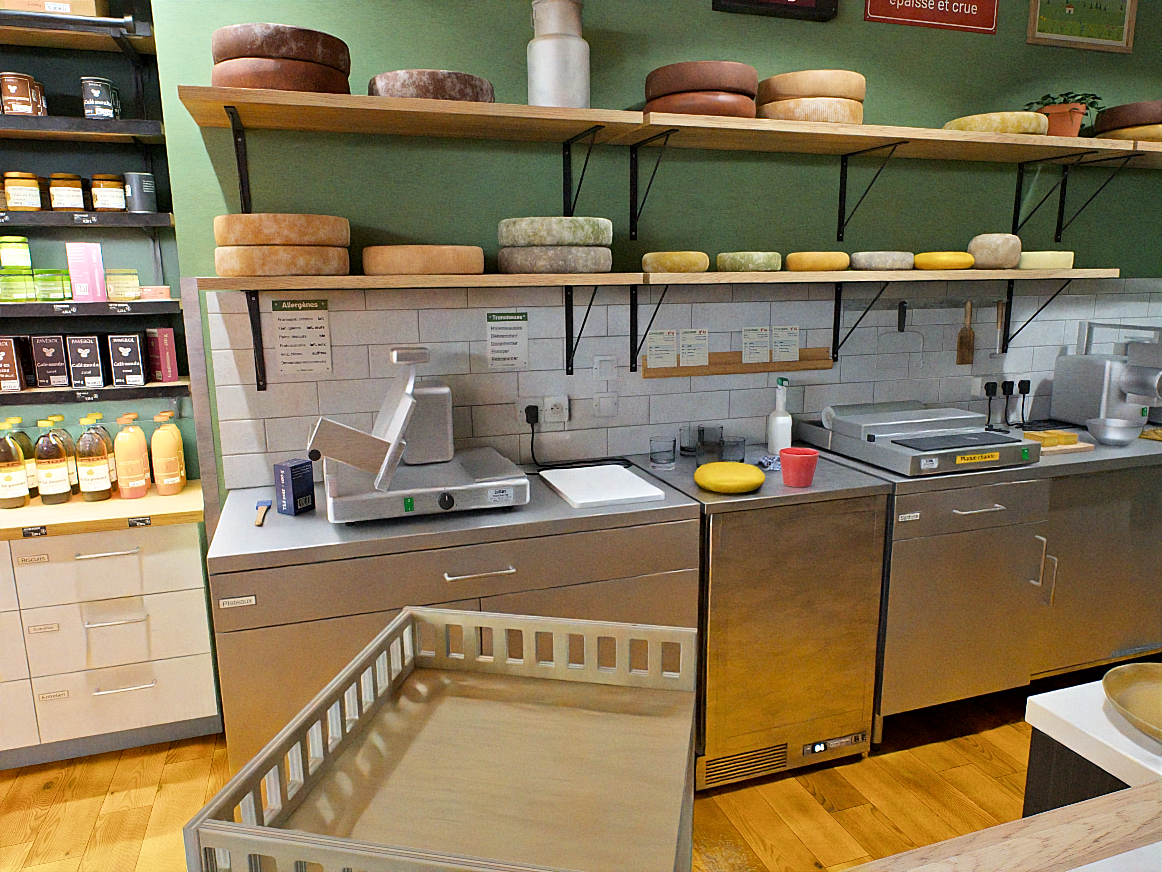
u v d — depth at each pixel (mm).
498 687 468
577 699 454
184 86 1789
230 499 2212
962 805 2300
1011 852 818
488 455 2335
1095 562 2695
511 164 2404
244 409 2284
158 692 2549
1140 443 2815
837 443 2664
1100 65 3040
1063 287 2868
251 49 1841
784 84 2352
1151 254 3301
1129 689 1160
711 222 2647
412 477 2090
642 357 2643
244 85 1856
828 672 2383
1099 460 2581
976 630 2544
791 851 2124
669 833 345
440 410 2209
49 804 2340
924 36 2775
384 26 2224
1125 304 3297
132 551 2413
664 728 425
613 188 2519
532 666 478
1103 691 1167
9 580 2356
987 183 2973
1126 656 2830
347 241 2072
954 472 2435
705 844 2153
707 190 2621
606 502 2113
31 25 2224
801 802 2319
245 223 1909
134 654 2505
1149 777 989
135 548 2450
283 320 2270
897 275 2483
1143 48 3091
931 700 2537
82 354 2432
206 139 2136
